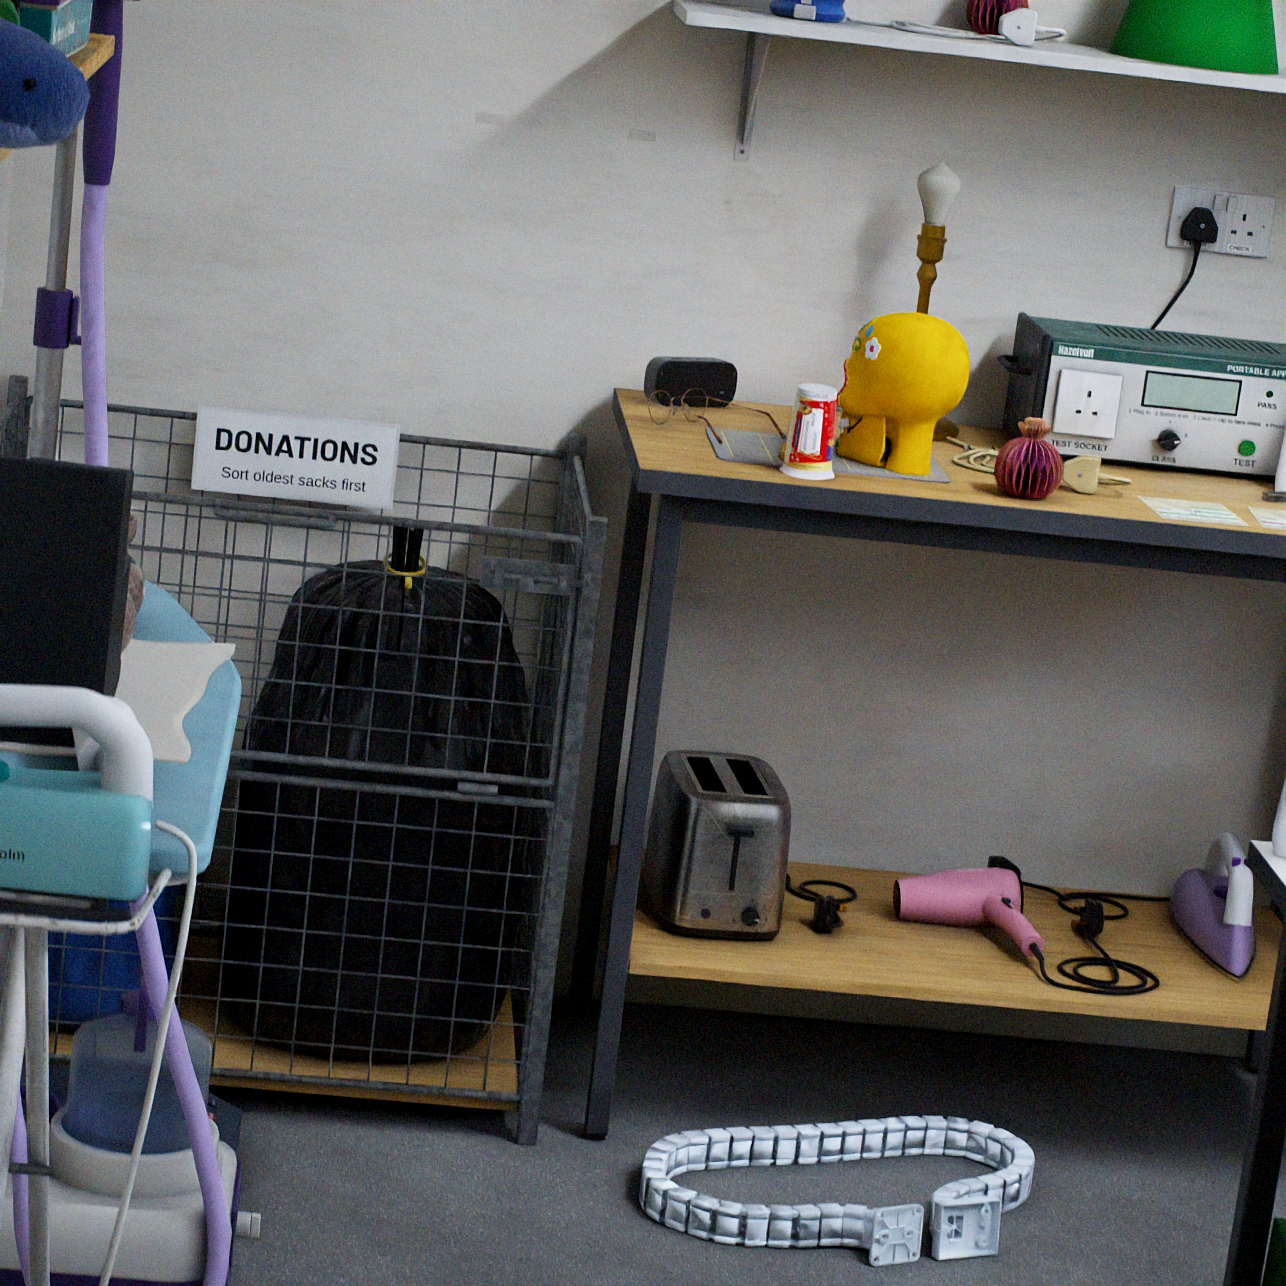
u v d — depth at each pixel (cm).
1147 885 514.9
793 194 487.1
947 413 496.0
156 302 484.9
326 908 453.2
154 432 489.2
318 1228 421.0
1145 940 487.5
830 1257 430.6
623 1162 452.5
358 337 487.9
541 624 438.6
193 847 254.8
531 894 487.8
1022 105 486.3
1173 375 471.6
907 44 457.3
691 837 461.8
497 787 442.4
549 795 474.7
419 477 493.2
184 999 476.5
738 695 503.9
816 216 488.1
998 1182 448.7
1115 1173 469.2
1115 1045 518.8
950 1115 483.0
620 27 480.1
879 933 476.4
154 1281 381.3
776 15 466.5
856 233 489.0
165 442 486.0
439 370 489.8
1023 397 478.5
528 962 485.4
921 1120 466.6
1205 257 493.1
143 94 478.0
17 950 311.6
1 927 383.8
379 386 489.7
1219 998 466.5
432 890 454.8
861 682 504.6
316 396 489.5
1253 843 337.8
